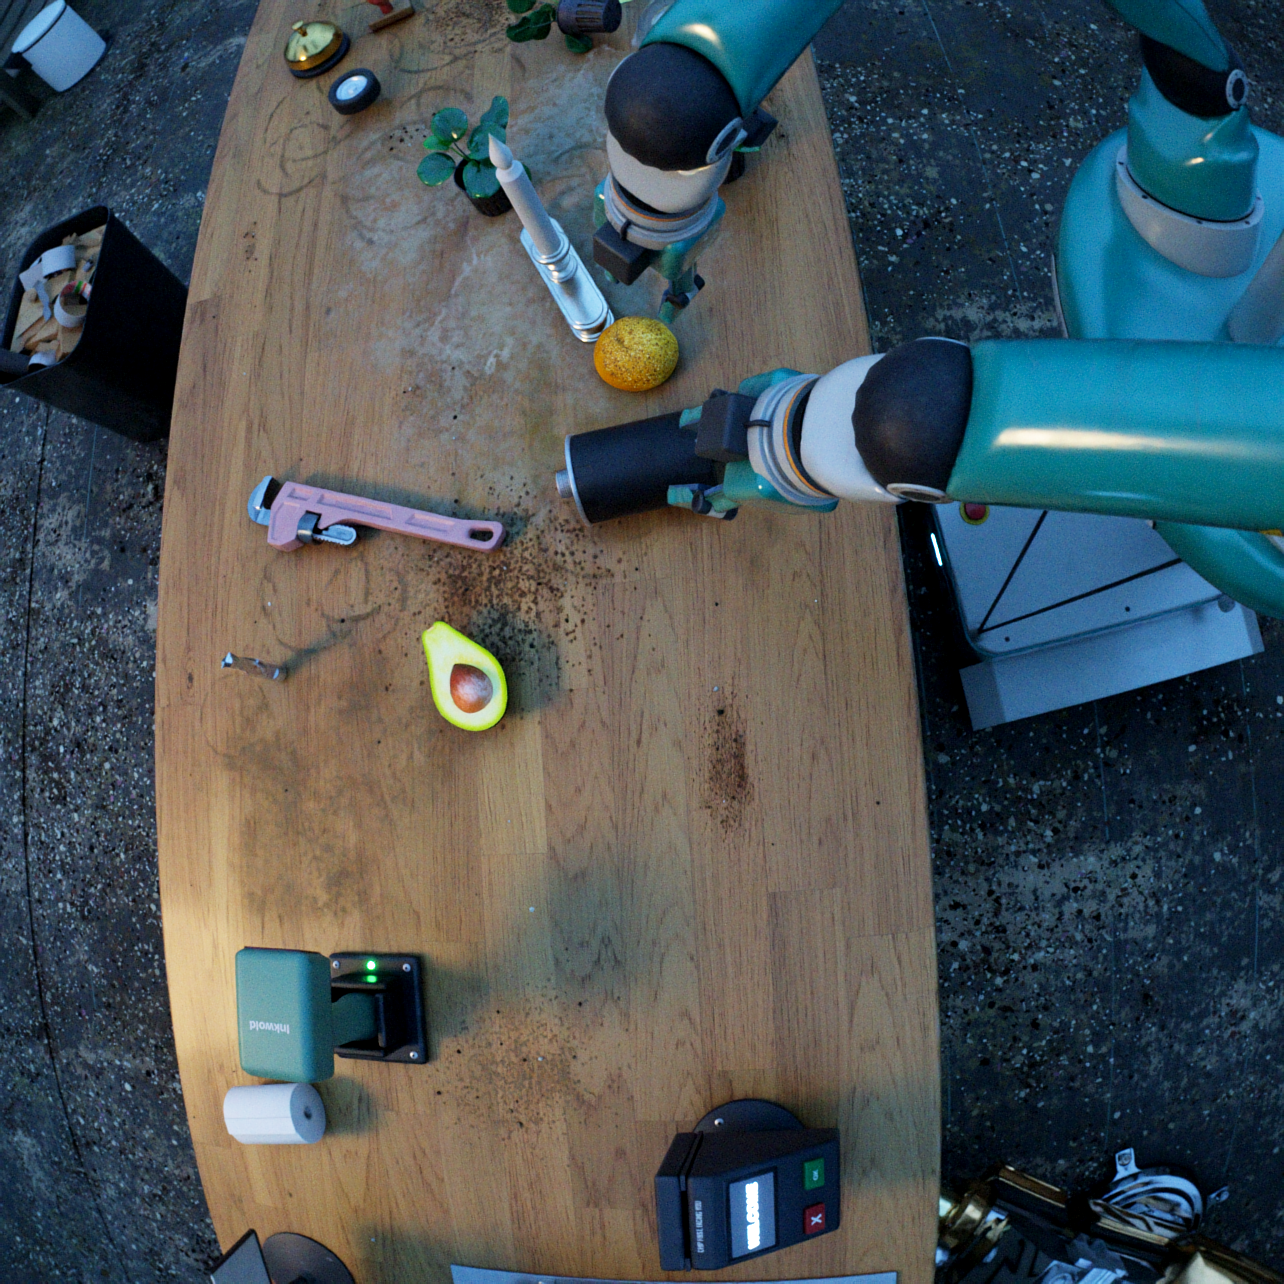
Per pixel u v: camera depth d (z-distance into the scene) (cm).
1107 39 177.7
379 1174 75.9
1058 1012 146.4
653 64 42.0
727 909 74.9
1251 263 69.4
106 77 247.0
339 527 85.9
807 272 83.7
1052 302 169.5
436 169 85.7
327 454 90.0
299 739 85.1
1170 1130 136.0
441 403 88.5
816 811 75.0
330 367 92.0
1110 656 141.5
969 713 148.8
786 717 76.9
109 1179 174.3
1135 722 153.0
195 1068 81.3
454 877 79.8
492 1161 74.4
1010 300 171.2
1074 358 32.5
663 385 84.4
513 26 89.2
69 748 195.2
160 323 181.5
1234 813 145.9
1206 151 60.8
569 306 84.0
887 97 184.7
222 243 98.9
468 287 90.4
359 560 87.1
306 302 94.3
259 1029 61.7
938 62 184.2
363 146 97.3
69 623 201.3
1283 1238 120.7
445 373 89.0
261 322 95.1
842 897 73.3
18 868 192.8
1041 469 33.8
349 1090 78.0
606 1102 73.7
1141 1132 137.5
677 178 48.9
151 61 241.7
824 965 72.6
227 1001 81.9
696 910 75.4
